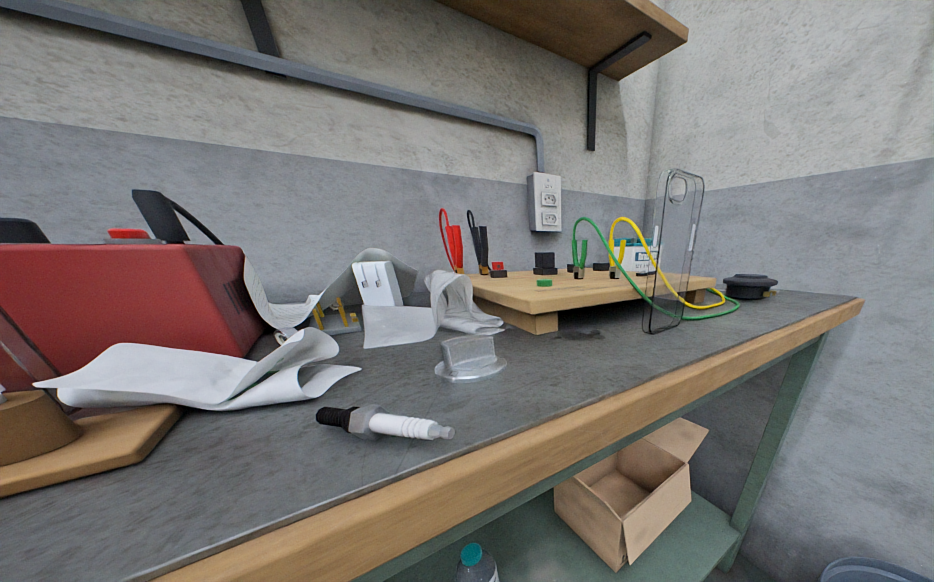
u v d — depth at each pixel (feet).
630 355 0.845
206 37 1.235
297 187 1.541
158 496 0.372
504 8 1.641
